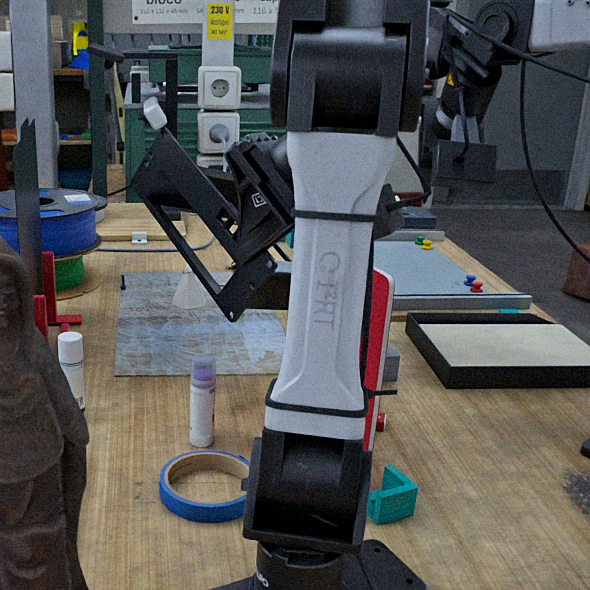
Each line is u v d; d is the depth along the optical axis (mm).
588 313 3110
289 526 514
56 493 403
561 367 862
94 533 626
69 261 1158
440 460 731
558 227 799
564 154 4794
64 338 767
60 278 1154
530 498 671
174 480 700
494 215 4655
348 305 463
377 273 620
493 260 3784
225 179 958
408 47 432
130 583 571
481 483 694
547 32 722
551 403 839
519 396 855
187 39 2976
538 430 783
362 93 432
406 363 937
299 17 440
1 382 354
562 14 709
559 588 560
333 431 480
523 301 1075
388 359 878
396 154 4646
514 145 4759
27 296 354
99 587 566
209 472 713
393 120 429
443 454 741
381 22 476
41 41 1576
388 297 609
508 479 699
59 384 373
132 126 1782
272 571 503
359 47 429
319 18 437
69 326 1041
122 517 647
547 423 797
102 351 965
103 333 1019
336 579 506
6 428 362
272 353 958
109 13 1656
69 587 433
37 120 1641
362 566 501
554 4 711
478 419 806
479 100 817
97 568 586
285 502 500
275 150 742
